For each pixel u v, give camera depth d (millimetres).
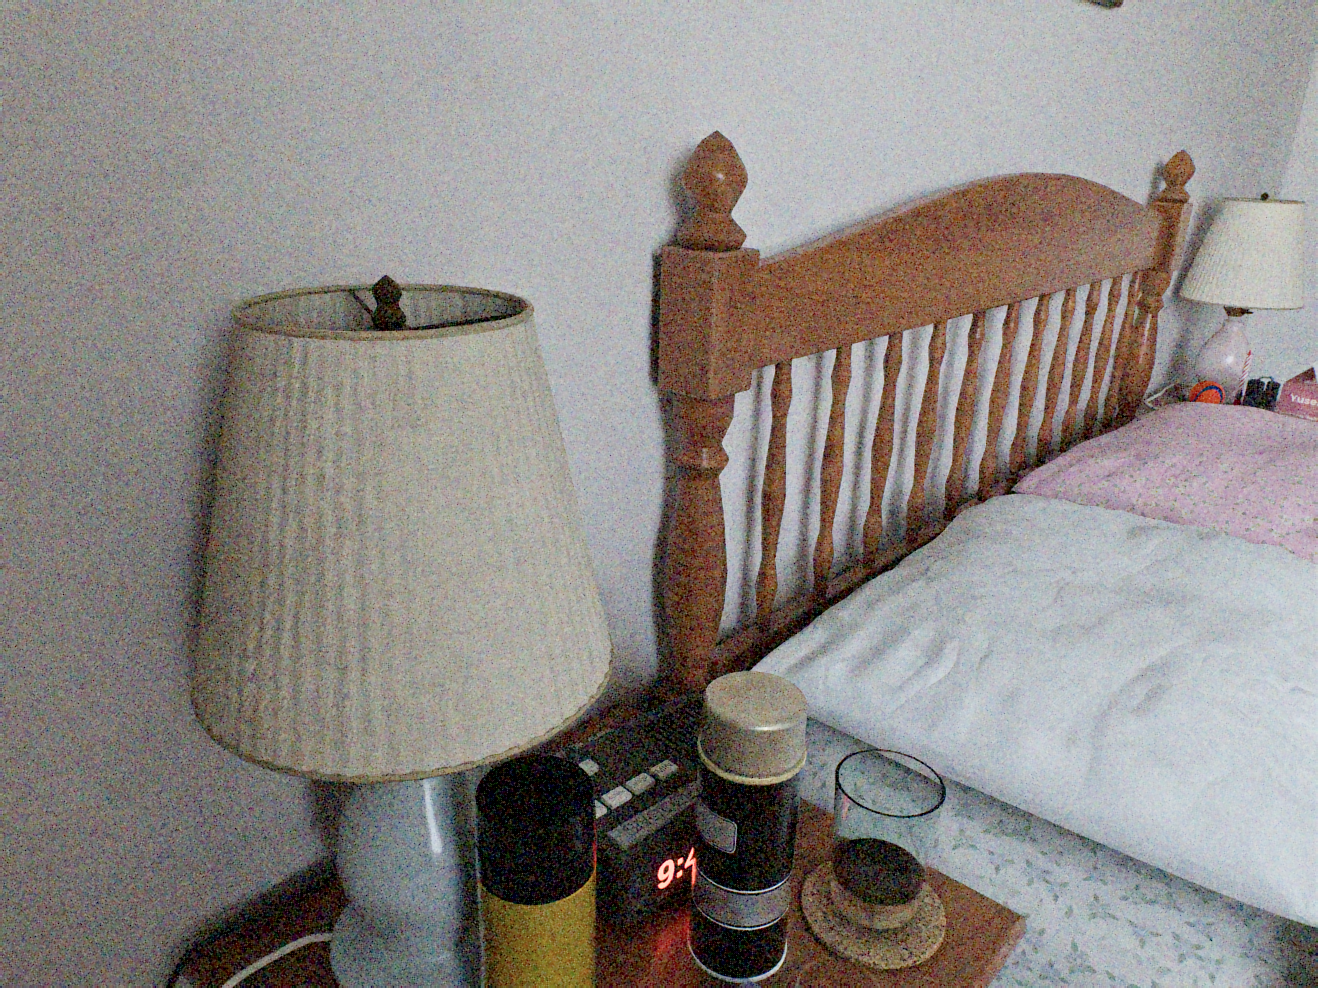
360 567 431
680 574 864
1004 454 1567
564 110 697
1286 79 2368
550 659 483
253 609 447
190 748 605
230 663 459
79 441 510
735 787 559
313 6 542
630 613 916
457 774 569
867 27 957
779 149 901
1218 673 764
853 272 939
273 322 509
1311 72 2558
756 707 560
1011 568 930
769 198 909
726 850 577
